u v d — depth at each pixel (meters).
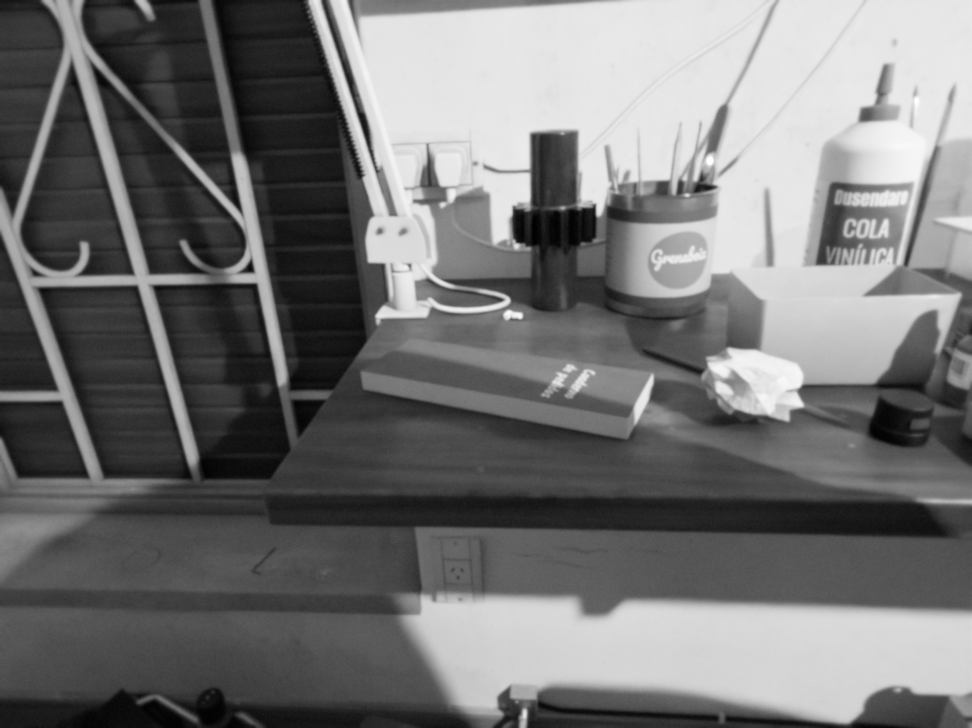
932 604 0.869
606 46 0.627
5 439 1.177
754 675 0.950
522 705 0.981
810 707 0.966
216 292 1.022
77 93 0.914
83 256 0.997
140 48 0.884
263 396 1.095
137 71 0.895
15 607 1.021
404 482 0.351
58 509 1.154
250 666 1.034
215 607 0.967
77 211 0.987
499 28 0.629
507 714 1.016
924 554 0.837
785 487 0.331
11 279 1.044
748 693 0.965
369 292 0.934
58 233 1.003
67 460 1.185
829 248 0.506
